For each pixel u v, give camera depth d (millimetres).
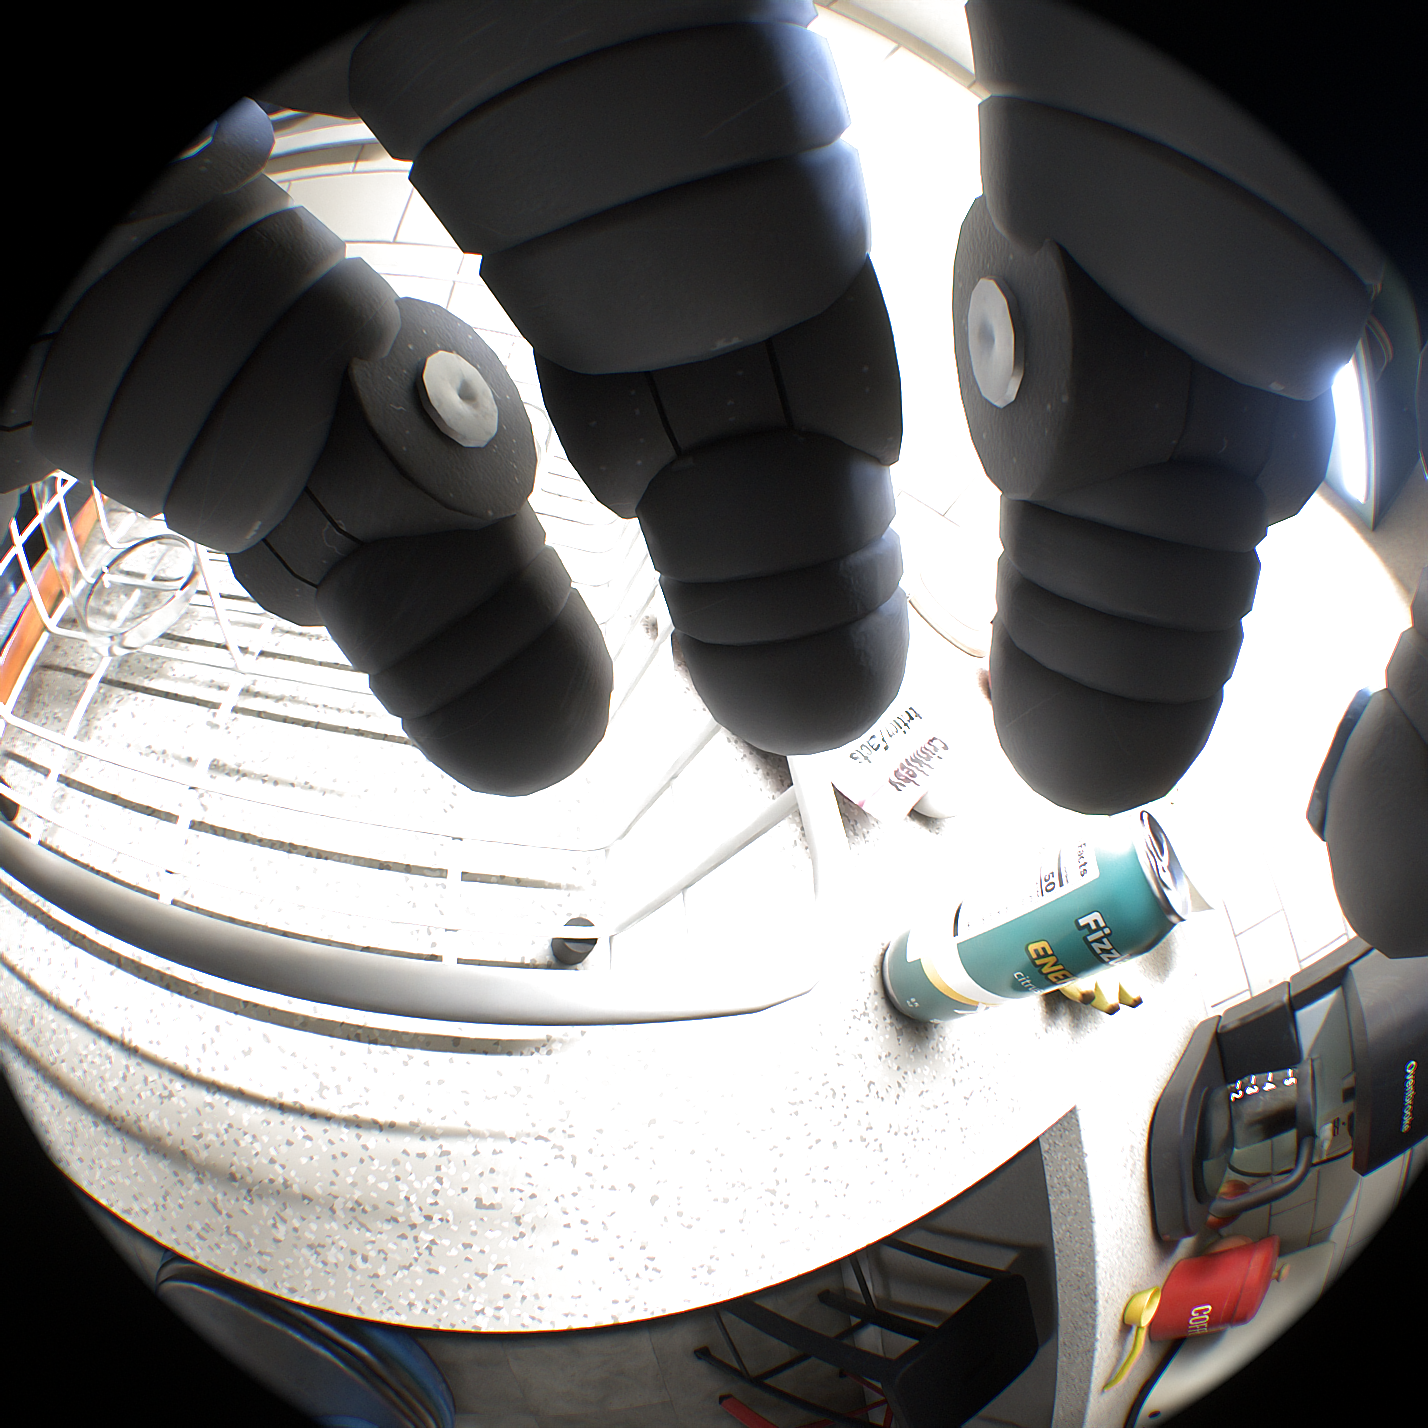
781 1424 299
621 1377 356
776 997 55
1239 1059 243
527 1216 94
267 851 117
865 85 137
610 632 222
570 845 158
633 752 221
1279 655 361
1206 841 397
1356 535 231
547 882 169
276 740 138
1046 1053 225
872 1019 195
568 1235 95
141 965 64
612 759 184
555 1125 119
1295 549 328
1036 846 343
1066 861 145
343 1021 104
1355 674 259
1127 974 246
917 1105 176
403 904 137
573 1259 90
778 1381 421
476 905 151
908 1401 150
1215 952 386
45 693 58
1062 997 260
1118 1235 148
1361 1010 102
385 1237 66
